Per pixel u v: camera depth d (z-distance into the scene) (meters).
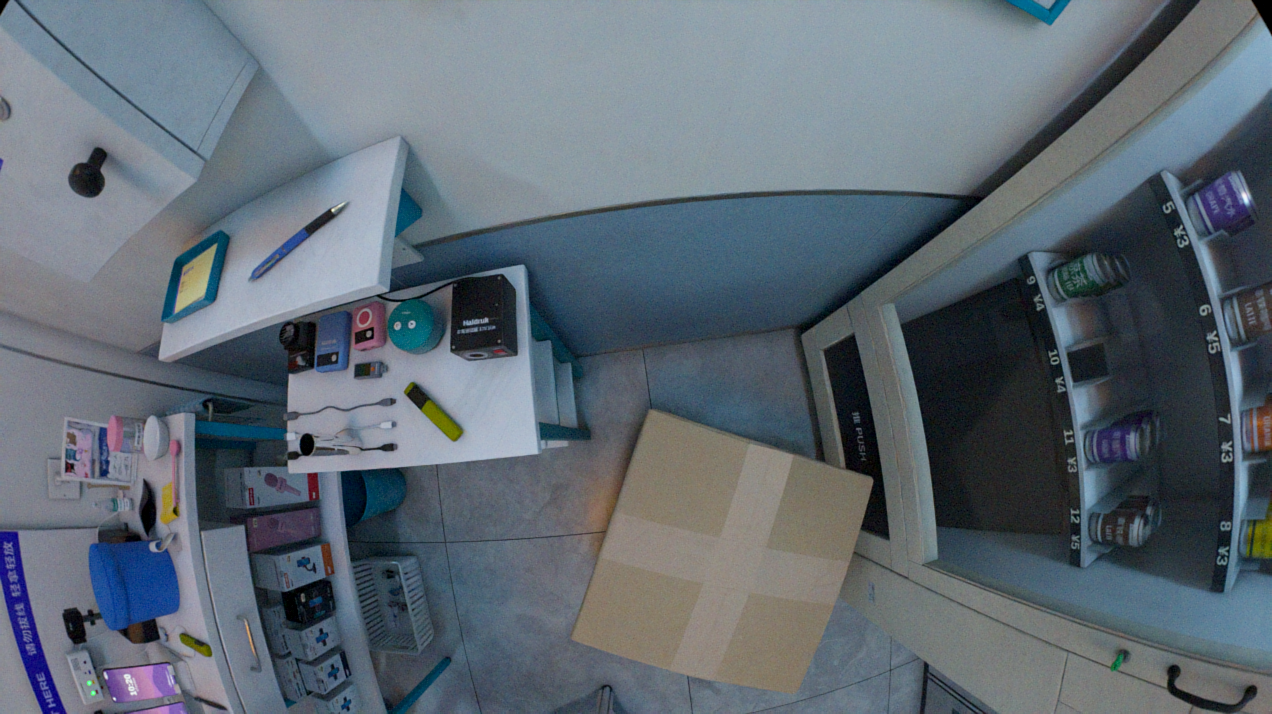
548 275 0.640
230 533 0.448
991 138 0.323
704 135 0.357
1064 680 0.226
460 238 0.479
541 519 1.170
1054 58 0.171
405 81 0.231
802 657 0.602
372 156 0.281
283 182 0.284
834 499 0.661
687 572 0.646
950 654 0.490
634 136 0.350
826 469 0.673
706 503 0.669
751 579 0.639
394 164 0.277
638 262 0.640
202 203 0.252
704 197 0.470
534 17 0.205
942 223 0.558
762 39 0.239
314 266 0.260
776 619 0.621
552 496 1.183
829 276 0.798
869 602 0.818
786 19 0.217
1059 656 0.251
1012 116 0.275
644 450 0.691
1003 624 0.379
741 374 1.238
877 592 0.784
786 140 0.368
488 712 1.032
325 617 0.724
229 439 0.768
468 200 0.407
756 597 0.632
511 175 0.381
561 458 1.206
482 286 0.485
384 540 1.165
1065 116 0.242
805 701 1.004
